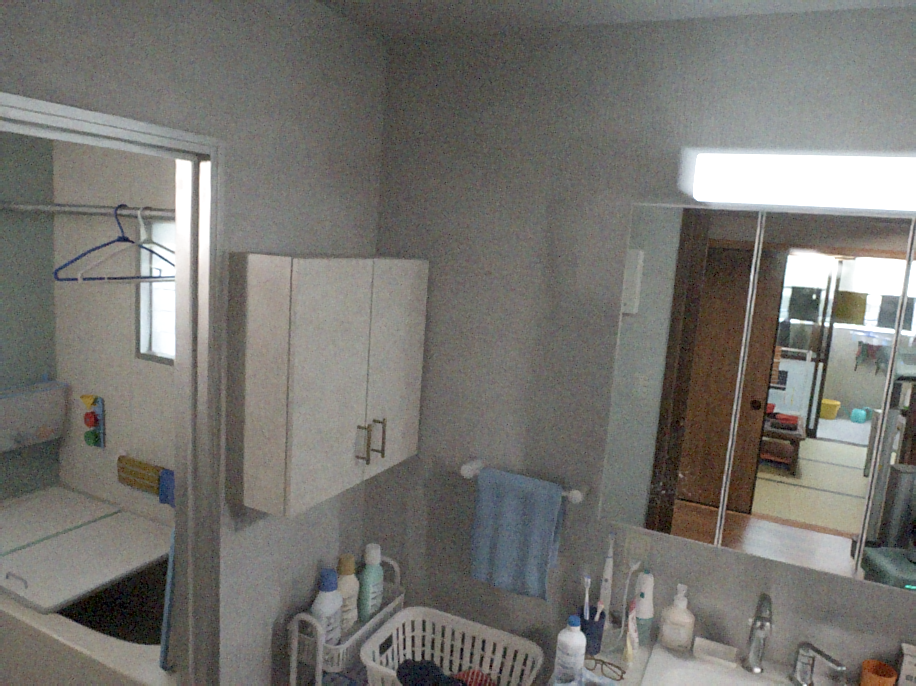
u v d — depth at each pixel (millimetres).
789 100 1534
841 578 1592
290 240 1707
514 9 1640
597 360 1802
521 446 1927
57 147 2870
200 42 1370
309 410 1542
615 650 1687
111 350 2849
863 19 1451
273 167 1616
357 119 1896
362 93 1901
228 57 1443
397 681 1697
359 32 1850
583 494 1787
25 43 1057
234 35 1450
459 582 2068
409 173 1992
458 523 2047
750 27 1552
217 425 1547
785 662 1669
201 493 1556
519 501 1858
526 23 1739
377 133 1995
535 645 1846
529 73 1799
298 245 1738
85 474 3023
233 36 1447
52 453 3068
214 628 1621
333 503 2037
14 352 2851
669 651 1681
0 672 2159
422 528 2107
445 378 2013
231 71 1456
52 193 2910
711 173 1439
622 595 1841
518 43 1803
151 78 1278
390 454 1910
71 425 3030
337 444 1662
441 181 1949
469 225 1925
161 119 1311
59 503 2845
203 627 1605
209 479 1551
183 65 1341
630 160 1708
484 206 1898
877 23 1440
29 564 2327
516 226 1862
